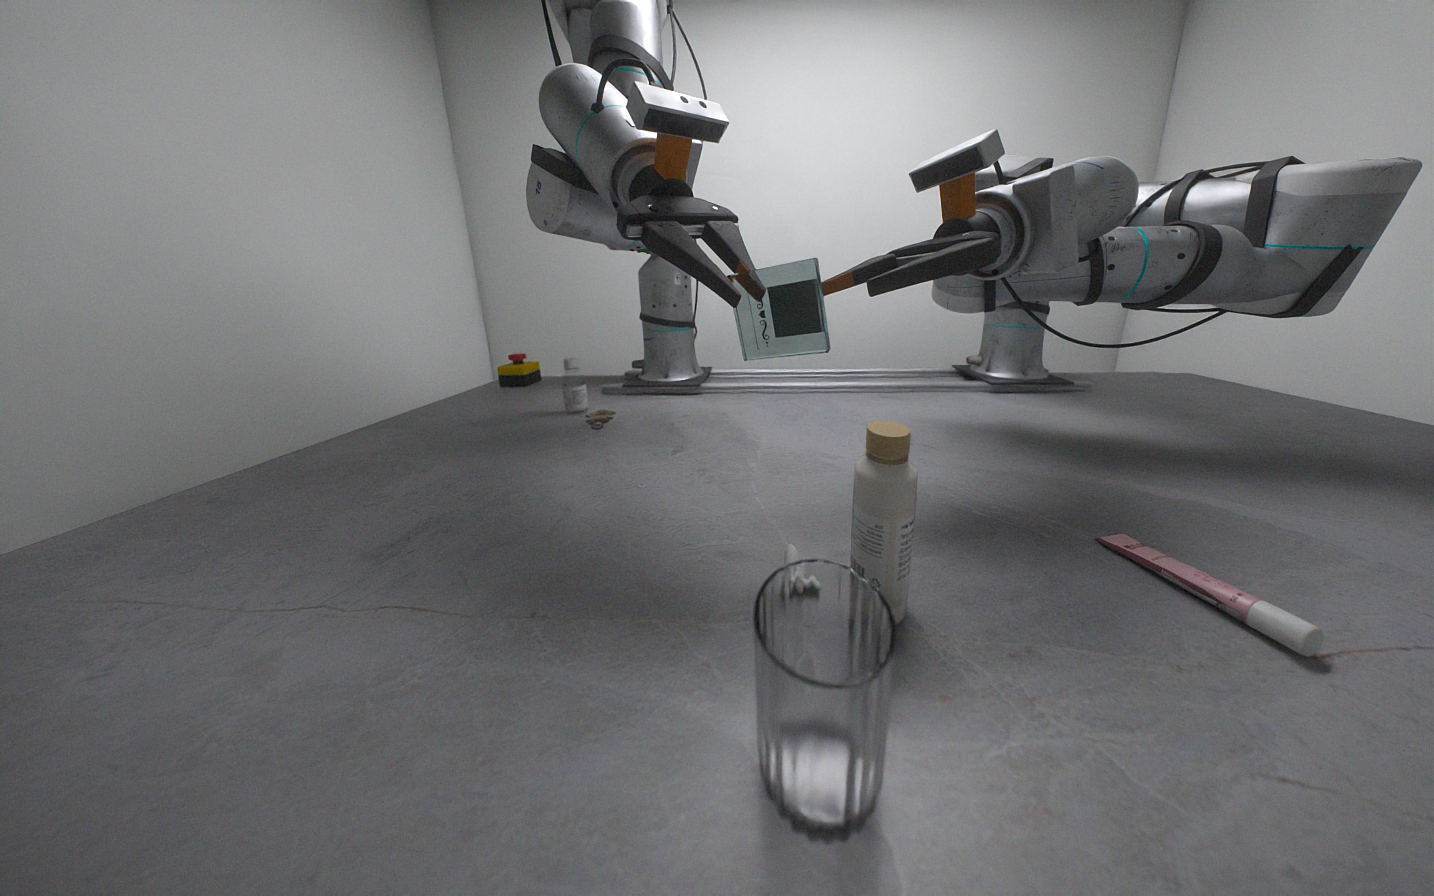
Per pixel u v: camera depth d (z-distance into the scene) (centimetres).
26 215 50.8
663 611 28.3
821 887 15.3
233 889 15.4
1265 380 89.9
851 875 15.6
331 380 85.8
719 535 36.7
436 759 19.6
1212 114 100.3
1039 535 36.1
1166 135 111.9
